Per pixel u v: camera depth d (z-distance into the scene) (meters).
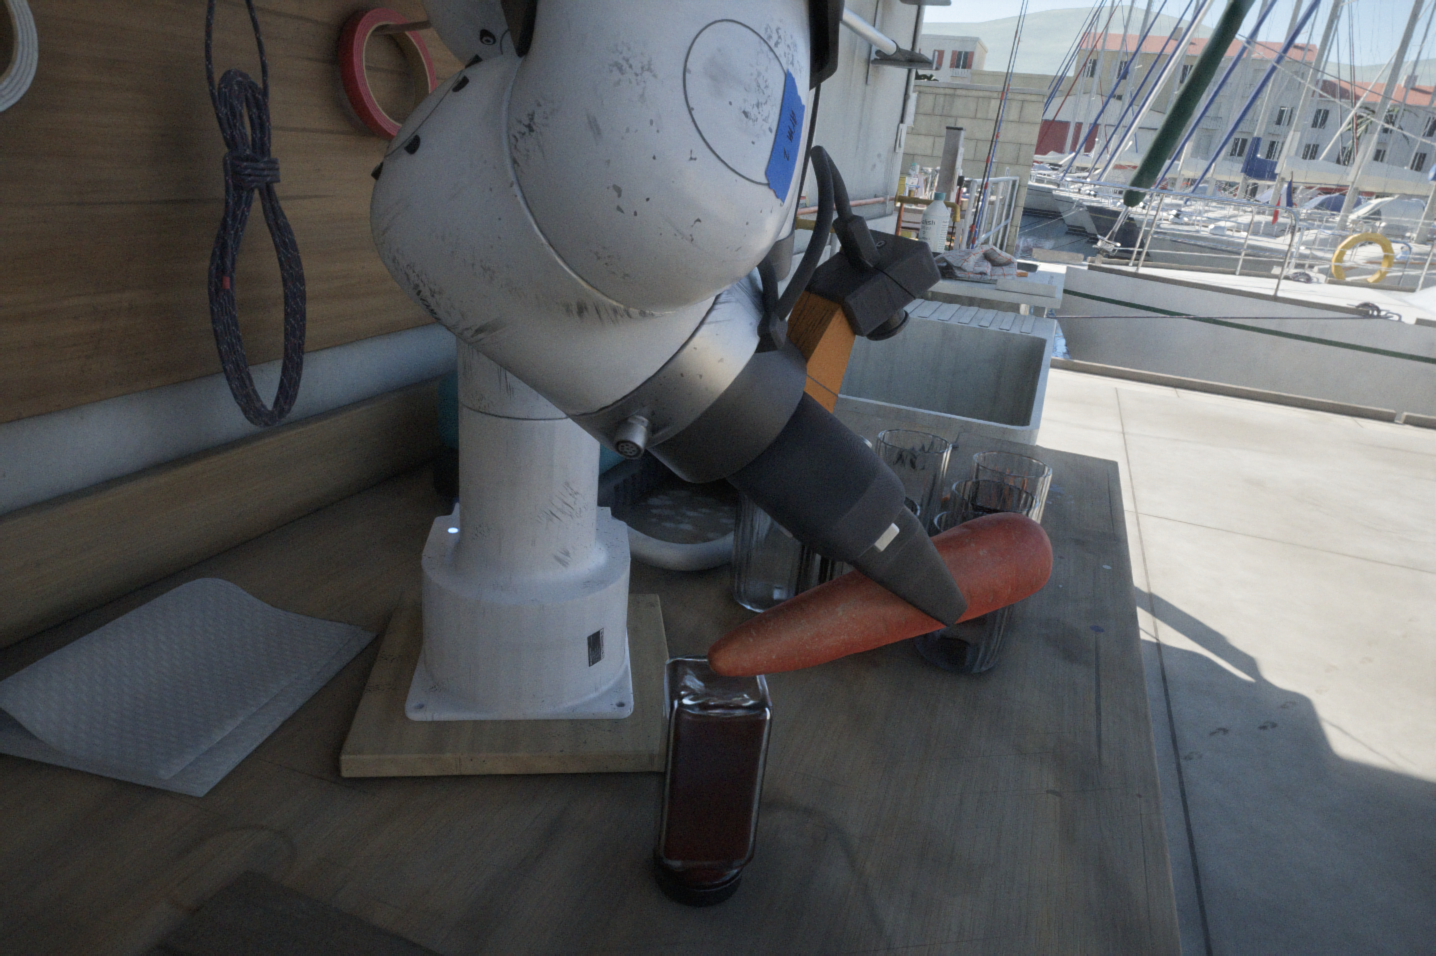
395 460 0.873
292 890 0.409
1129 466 4.004
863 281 0.299
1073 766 0.550
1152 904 0.452
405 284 0.251
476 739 0.498
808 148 0.491
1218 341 6.712
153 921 0.390
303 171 0.700
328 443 0.784
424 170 0.226
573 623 0.507
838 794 0.506
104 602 0.616
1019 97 10.857
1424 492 4.045
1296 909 1.624
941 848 0.474
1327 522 3.557
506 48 0.274
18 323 0.530
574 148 0.198
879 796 0.508
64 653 0.514
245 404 0.649
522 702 0.513
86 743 0.478
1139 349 7.226
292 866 0.424
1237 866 1.712
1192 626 2.618
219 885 0.411
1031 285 2.244
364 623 0.627
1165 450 4.293
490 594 0.498
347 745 0.483
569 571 0.519
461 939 0.395
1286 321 6.375
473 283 0.236
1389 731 2.197
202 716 0.508
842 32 2.085
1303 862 1.739
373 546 0.737
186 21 0.587
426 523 0.787
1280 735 2.137
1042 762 0.551
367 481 0.841
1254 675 2.388
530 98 0.204
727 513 0.869
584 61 0.195
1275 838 1.796
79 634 0.584
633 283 0.217
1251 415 5.111
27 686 0.484
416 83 0.779
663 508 0.866
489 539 0.503
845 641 0.358
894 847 0.472
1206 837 1.780
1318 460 4.373
